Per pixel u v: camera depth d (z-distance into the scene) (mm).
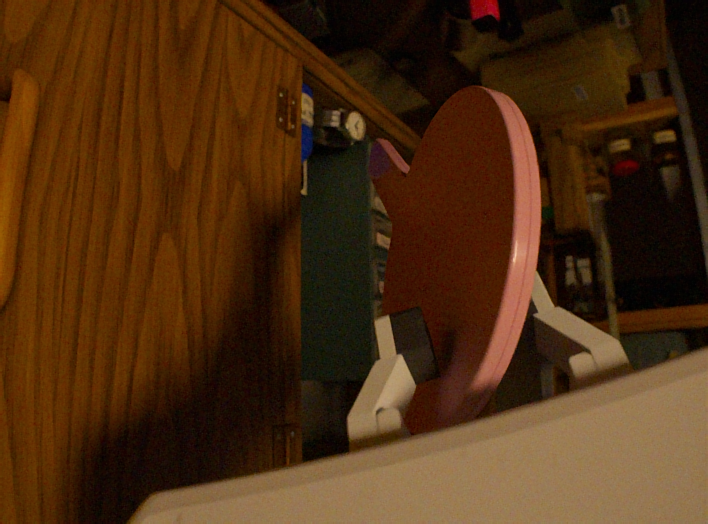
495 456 107
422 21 669
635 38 670
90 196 258
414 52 741
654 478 92
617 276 1453
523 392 1542
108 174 269
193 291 313
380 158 301
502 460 106
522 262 128
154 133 300
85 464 235
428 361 150
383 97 865
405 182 238
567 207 825
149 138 296
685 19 1439
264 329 365
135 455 260
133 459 259
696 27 1418
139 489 259
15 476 204
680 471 91
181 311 303
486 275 140
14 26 225
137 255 280
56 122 244
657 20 637
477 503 102
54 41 245
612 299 866
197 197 325
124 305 269
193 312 311
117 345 262
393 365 143
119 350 262
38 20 237
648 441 97
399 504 107
